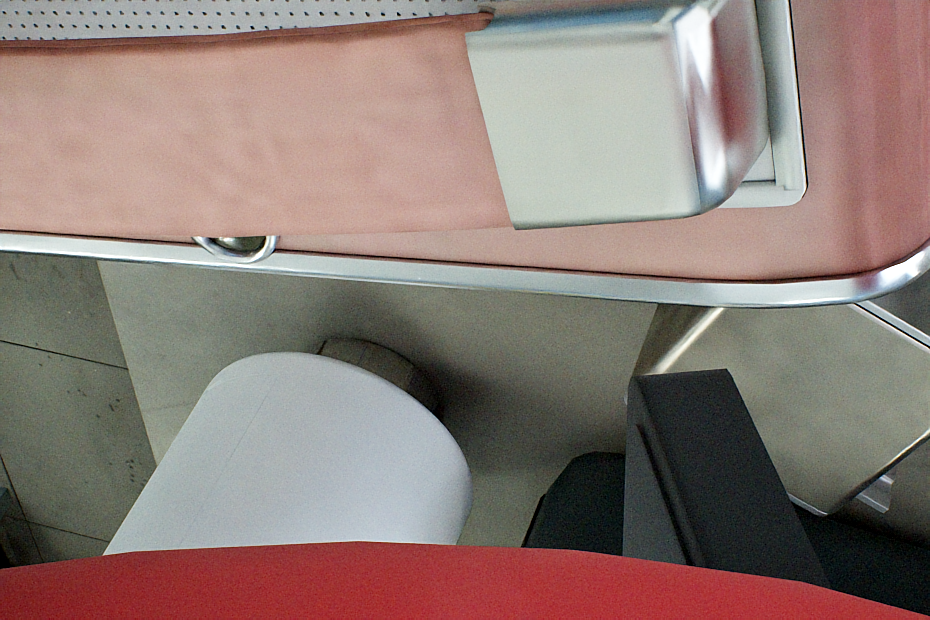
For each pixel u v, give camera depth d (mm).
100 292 1897
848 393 265
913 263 131
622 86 110
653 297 137
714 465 62
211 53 116
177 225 130
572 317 317
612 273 137
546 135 114
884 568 311
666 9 107
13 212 135
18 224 136
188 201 127
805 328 257
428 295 326
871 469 276
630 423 70
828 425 271
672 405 66
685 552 60
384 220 124
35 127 127
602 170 116
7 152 130
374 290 331
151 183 127
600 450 343
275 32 116
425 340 336
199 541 287
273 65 116
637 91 110
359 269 147
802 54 117
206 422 314
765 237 129
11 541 2398
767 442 279
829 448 275
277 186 124
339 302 337
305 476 299
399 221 124
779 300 133
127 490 2189
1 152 130
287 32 115
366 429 309
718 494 60
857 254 129
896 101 121
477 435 353
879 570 311
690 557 60
